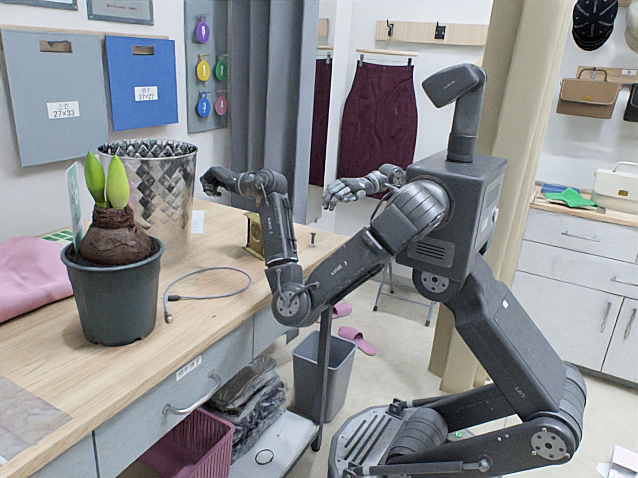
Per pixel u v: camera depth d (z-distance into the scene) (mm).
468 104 1074
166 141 1317
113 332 885
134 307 883
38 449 670
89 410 745
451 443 1206
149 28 1543
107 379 814
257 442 1629
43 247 1100
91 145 1404
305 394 1906
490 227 1193
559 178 2457
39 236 1355
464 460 1178
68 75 1298
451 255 1057
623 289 2094
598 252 2101
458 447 1179
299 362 1862
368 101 2756
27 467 651
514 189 1616
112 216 846
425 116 2693
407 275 3017
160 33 1585
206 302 1075
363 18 2708
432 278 1119
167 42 1571
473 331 1118
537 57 1484
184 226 1240
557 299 2237
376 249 966
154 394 879
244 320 1060
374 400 2057
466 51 2501
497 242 1689
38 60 1220
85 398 769
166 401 914
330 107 2760
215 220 1570
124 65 1445
